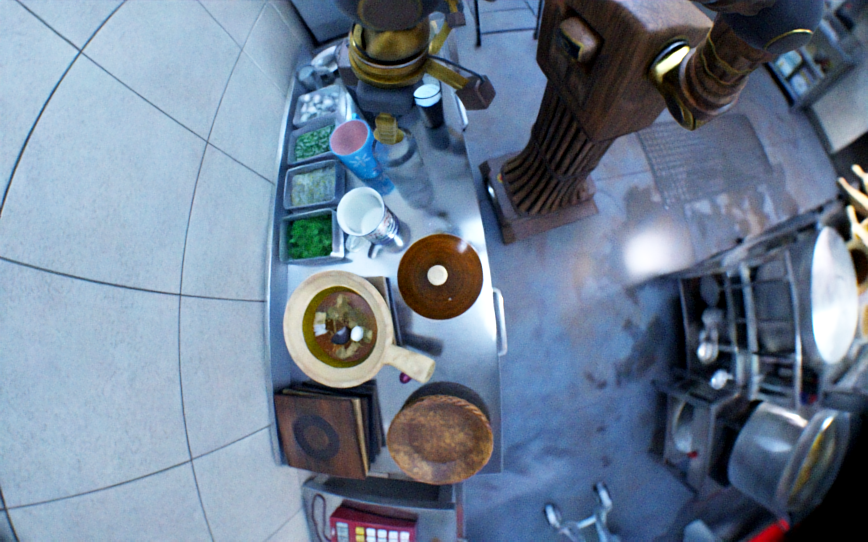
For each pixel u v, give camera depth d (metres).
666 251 0.986
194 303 0.369
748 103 0.918
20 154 0.120
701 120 0.230
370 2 0.107
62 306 0.153
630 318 0.955
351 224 0.539
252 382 0.435
